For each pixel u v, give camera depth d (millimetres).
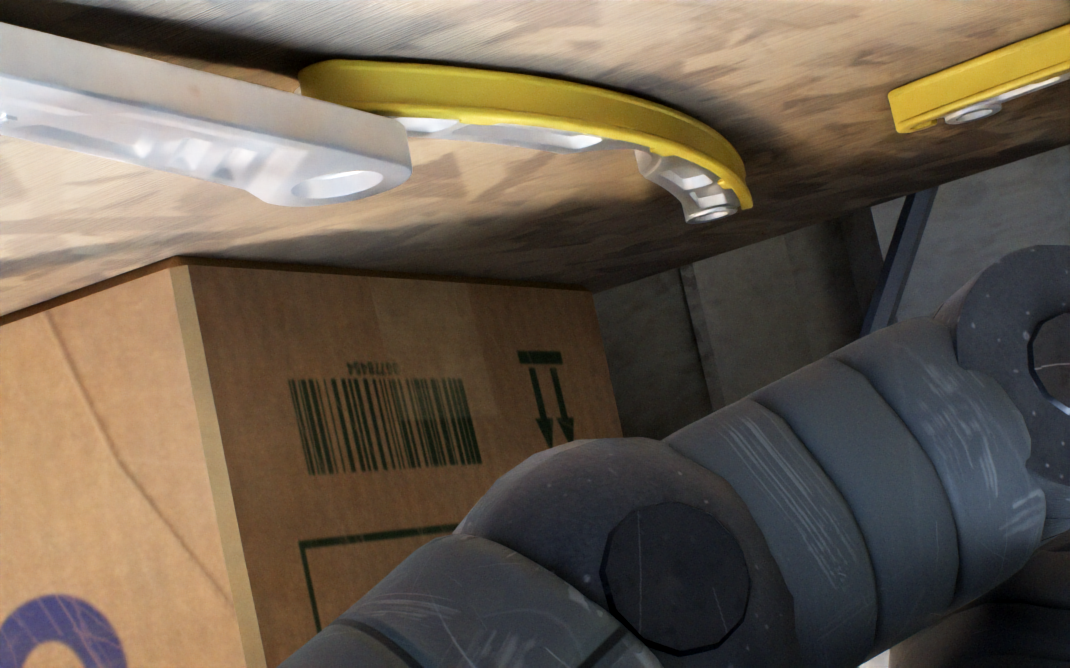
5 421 571
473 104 440
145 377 552
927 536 188
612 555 176
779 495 184
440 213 572
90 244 522
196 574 544
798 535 183
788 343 992
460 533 185
